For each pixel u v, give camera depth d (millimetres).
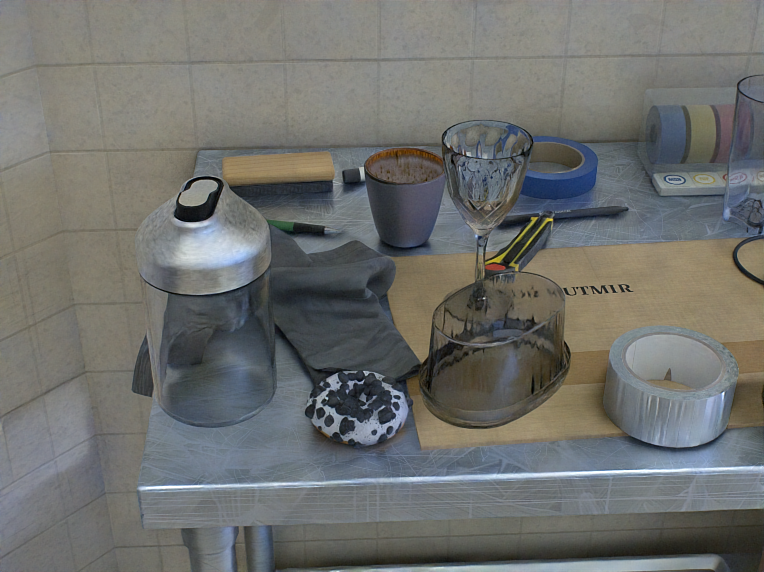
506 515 937
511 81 1381
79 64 1343
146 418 1627
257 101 1379
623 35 1357
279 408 986
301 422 971
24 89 1342
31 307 1467
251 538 1652
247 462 928
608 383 964
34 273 1451
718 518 1786
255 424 968
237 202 918
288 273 1072
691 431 930
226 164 1307
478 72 1373
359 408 936
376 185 1161
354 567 1695
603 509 939
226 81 1363
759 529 1803
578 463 928
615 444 948
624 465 926
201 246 870
